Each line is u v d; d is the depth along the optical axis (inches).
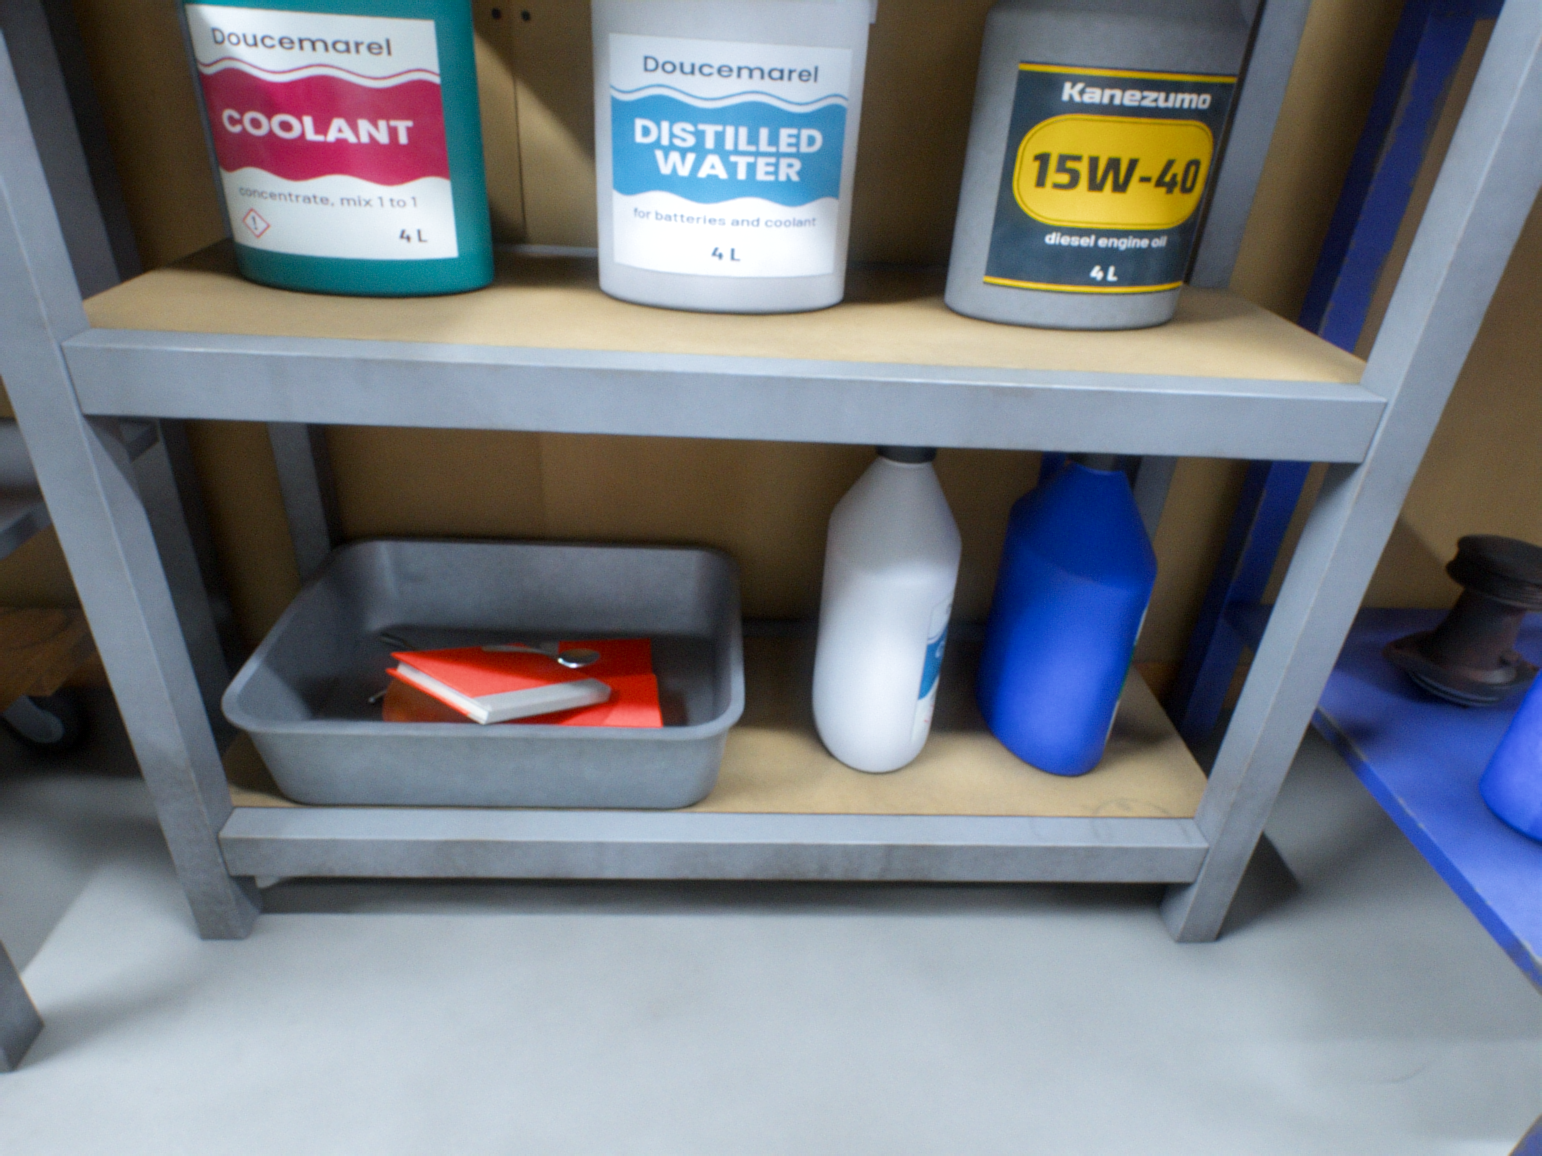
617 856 31.41
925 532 31.11
